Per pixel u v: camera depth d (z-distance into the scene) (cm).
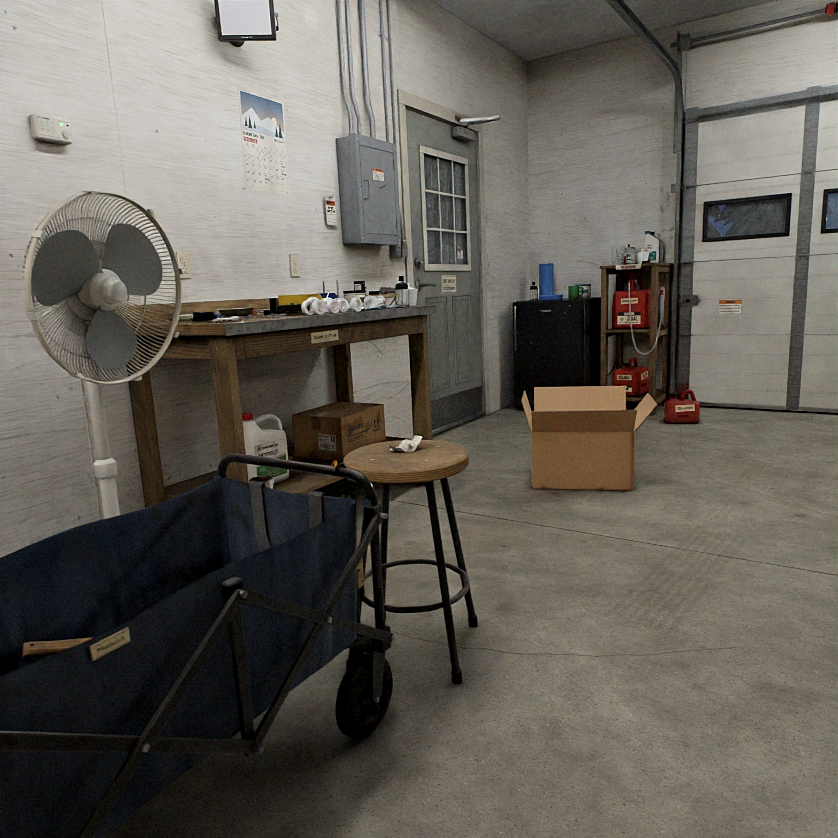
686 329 488.7
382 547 189.6
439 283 434.0
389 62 371.3
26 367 218.3
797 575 214.3
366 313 269.7
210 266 278.0
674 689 158.2
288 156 311.5
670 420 442.2
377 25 360.8
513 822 121.3
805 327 447.2
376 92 364.1
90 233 157.7
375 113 364.6
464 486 326.3
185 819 125.6
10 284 212.3
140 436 250.8
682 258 481.2
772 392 465.7
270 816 125.4
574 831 118.7
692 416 438.3
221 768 138.8
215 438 286.5
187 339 230.6
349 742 144.9
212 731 109.1
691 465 344.1
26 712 81.9
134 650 94.1
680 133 463.0
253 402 303.6
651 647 176.6
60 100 221.6
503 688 161.7
